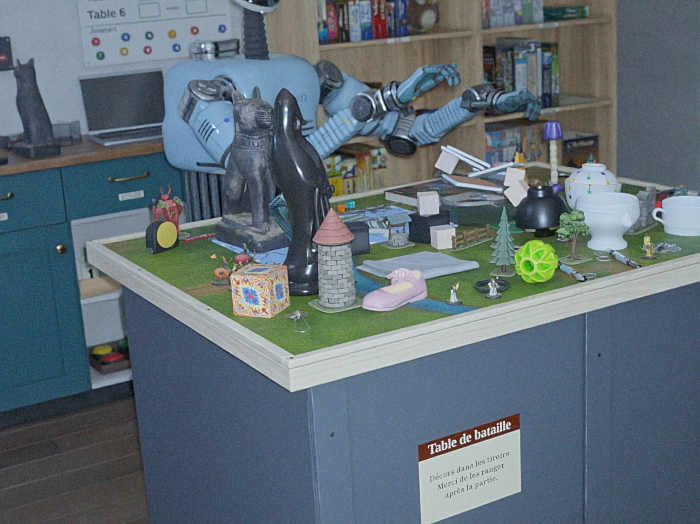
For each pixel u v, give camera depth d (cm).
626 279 190.1
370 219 243.4
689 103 608.0
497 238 196.2
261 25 282.8
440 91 469.2
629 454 205.8
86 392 387.6
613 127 489.6
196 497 221.2
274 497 185.9
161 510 243.8
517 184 224.1
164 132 296.4
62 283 368.3
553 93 473.0
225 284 201.4
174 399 221.6
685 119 612.9
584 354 194.0
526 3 457.2
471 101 282.1
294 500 178.9
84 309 420.3
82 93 393.3
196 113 267.7
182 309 193.1
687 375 209.7
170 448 229.8
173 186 381.6
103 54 404.7
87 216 368.1
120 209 373.5
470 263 201.6
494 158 464.0
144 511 310.6
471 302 183.1
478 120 450.8
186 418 217.4
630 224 204.4
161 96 405.9
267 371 166.0
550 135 258.0
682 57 606.3
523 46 459.5
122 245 236.1
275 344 168.7
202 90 267.5
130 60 411.4
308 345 167.4
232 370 191.6
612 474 204.5
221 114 263.4
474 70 446.0
